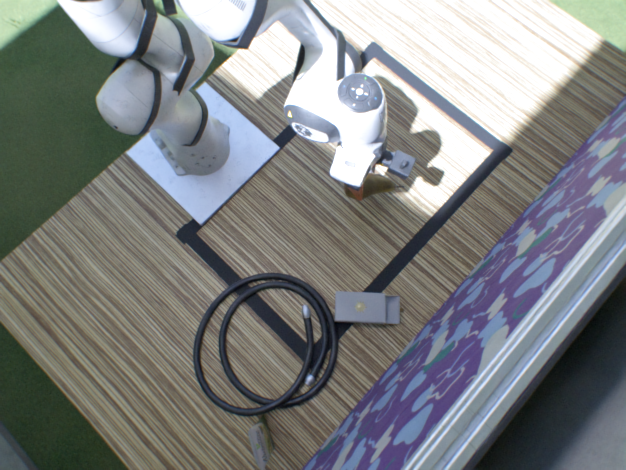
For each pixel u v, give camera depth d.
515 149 1.162
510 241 0.961
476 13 1.267
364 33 1.257
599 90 1.200
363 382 1.026
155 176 1.147
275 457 0.991
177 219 1.131
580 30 1.246
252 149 1.161
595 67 1.217
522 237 0.888
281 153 1.172
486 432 0.379
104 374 1.041
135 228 1.127
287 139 1.181
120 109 0.778
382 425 0.691
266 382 1.030
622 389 0.443
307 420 1.008
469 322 0.724
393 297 1.070
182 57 0.789
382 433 0.657
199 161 1.089
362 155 0.791
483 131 1.176
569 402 0.489
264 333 1.057
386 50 1.243
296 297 1.077
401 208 1.128
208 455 0.994
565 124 1.177
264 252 1.106
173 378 1.036
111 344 1.058
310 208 1.132
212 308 1.058
